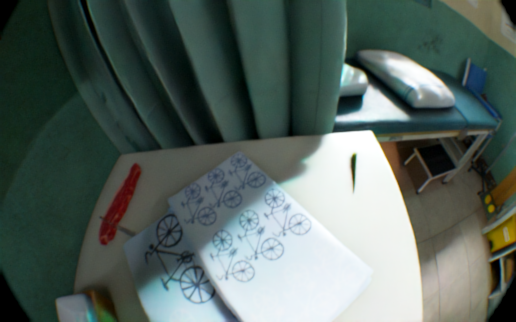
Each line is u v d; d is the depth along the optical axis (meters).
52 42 0.072
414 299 0.058
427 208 0.716
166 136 0.262
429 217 0.672
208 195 0.156
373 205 0.133
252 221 0.135
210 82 0.179
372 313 0.068
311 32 0.135
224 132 0.227
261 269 0.107
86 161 0.184
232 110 0.226
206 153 0.220
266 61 0.172
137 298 0.097
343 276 0.088
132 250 0.127
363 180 0.153
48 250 0.067
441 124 0.358
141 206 0.177
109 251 0.133
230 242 0.126
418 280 0.069
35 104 0.074
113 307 0.080
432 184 0.805
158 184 0.198
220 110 0.207
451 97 0.336
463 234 0.444
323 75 0.162
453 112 0.364
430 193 0.771
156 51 0.163
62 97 0.126
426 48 0.592
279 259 0.109
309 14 0.121
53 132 0.115
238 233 0.131
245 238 0.127
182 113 0.205
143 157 0.243
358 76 0.438
